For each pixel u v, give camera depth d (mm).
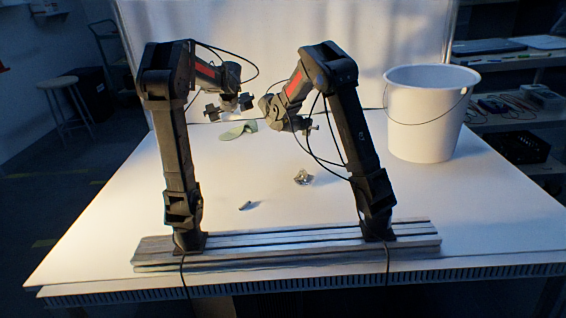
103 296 751
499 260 724
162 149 682
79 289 752
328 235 771
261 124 1468
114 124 3583
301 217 896
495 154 1090
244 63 1411
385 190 712
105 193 1085
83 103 3222
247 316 1102
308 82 779
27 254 1914
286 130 1011
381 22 1343
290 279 735
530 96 1901
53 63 3410
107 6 3972
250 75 1440
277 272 744
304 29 1349
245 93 1068
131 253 833
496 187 940
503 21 4046
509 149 1907
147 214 967
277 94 894
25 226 2145
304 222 878
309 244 751
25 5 3115
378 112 1474
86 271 794
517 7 3971
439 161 1073
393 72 1130
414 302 1180
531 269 720
